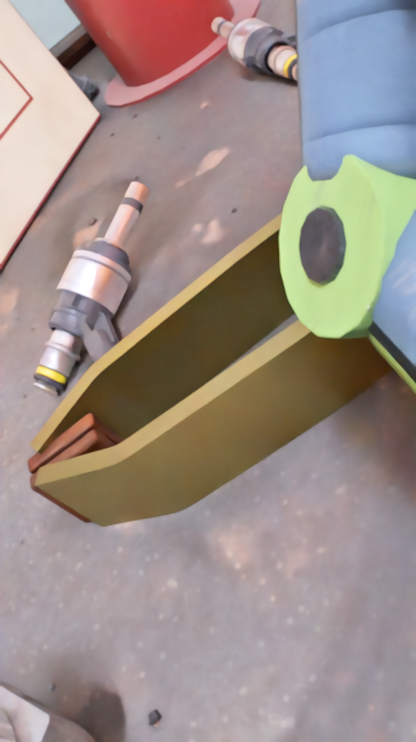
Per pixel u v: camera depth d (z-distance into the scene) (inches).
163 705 3.93
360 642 3.48
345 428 4.52
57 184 11.78
